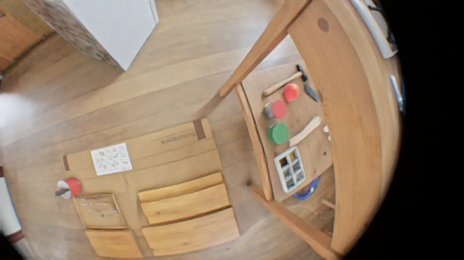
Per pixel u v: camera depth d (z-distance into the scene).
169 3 0.998
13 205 0.658
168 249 0.636
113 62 0.790
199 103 0.836
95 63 0.908
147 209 0.683
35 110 0.854
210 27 0.940
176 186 0.726
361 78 0.108
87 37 0.541
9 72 0.961
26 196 0.699
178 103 0.839
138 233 0.677
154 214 0.676
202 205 0.700
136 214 0.707
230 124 0.809
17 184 0.717
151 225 0.691
